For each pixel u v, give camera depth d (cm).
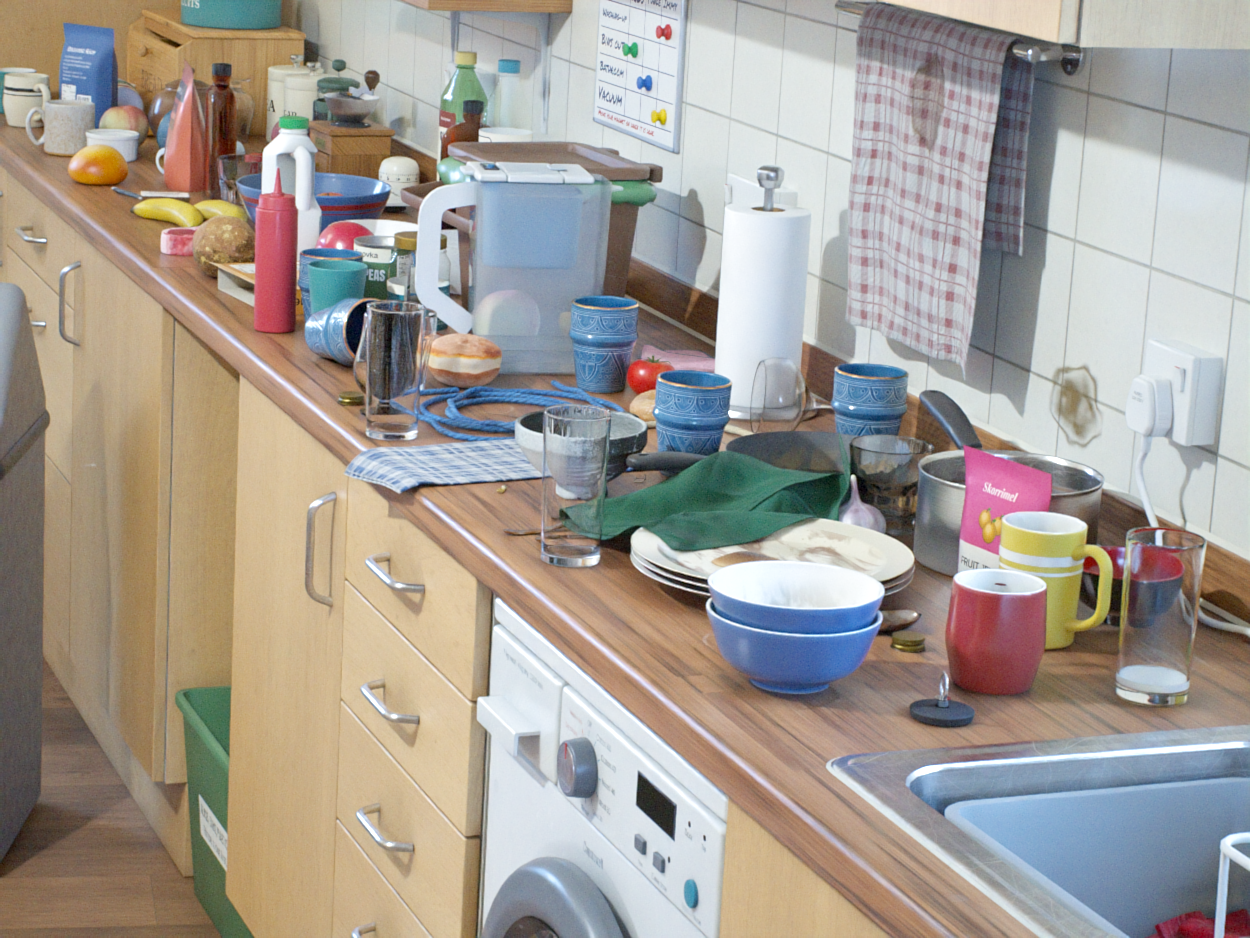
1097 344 309.9
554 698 288.5
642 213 424.2
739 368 357.6
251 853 395.3
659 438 327.3
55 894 445.8
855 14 345.4
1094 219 309.6
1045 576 271.4
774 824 234.6
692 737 249.3
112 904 443.3
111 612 472.3
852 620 253.7
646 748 267.5
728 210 356.0
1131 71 302.0
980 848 223.3
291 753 375.1
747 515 298.8
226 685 449.6
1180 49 293.5
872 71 339.3
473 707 309.6
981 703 257.6
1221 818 247.9
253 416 387.1
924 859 221.2
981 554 284.4
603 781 277.1
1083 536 272.4
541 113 461.1
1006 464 283.0
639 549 285.3
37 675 472.5
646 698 258.6
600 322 363.9
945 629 262.5
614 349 365.2
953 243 324.1
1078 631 280.0
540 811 295.1
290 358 376.9
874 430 334.9
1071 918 211.0
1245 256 284.2
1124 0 252.1
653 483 325.4
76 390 492.1
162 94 540.0
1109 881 244.9
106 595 475.4
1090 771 245.7
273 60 564.4
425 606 322.4
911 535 310.2
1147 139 299.7
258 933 393.2
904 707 255.4
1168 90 295.8
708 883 254.8
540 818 295.2
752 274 354.7
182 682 447.1
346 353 369.7
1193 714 257.9
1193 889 248.1
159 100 539.4
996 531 282.8
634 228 397.9
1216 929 199.9
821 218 370.0
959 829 227.0
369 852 344.9
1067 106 314.0
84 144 528.8
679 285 409.8
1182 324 294.8
